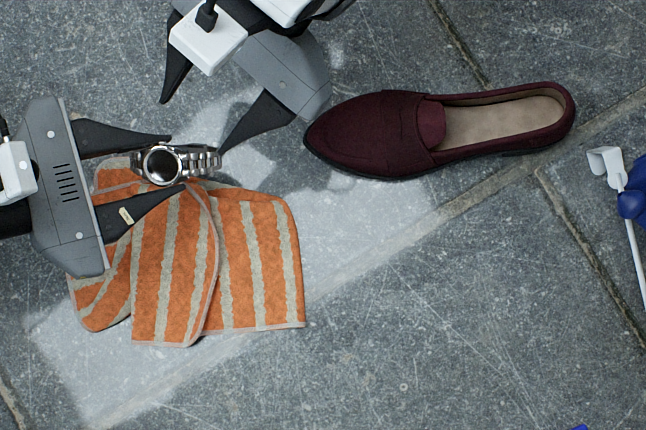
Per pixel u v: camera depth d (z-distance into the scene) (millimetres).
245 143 905
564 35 923
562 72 918
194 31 567
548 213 900
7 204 626
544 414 875
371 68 916
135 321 863
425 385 877
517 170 905
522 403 876
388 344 882
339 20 922
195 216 878
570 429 871
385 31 921
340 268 890
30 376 874
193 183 888
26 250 889
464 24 923
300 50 678
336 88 913
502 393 877
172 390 874
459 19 923
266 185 900
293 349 880
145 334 867
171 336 875
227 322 880
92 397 872
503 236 896
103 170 897
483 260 893
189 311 879
